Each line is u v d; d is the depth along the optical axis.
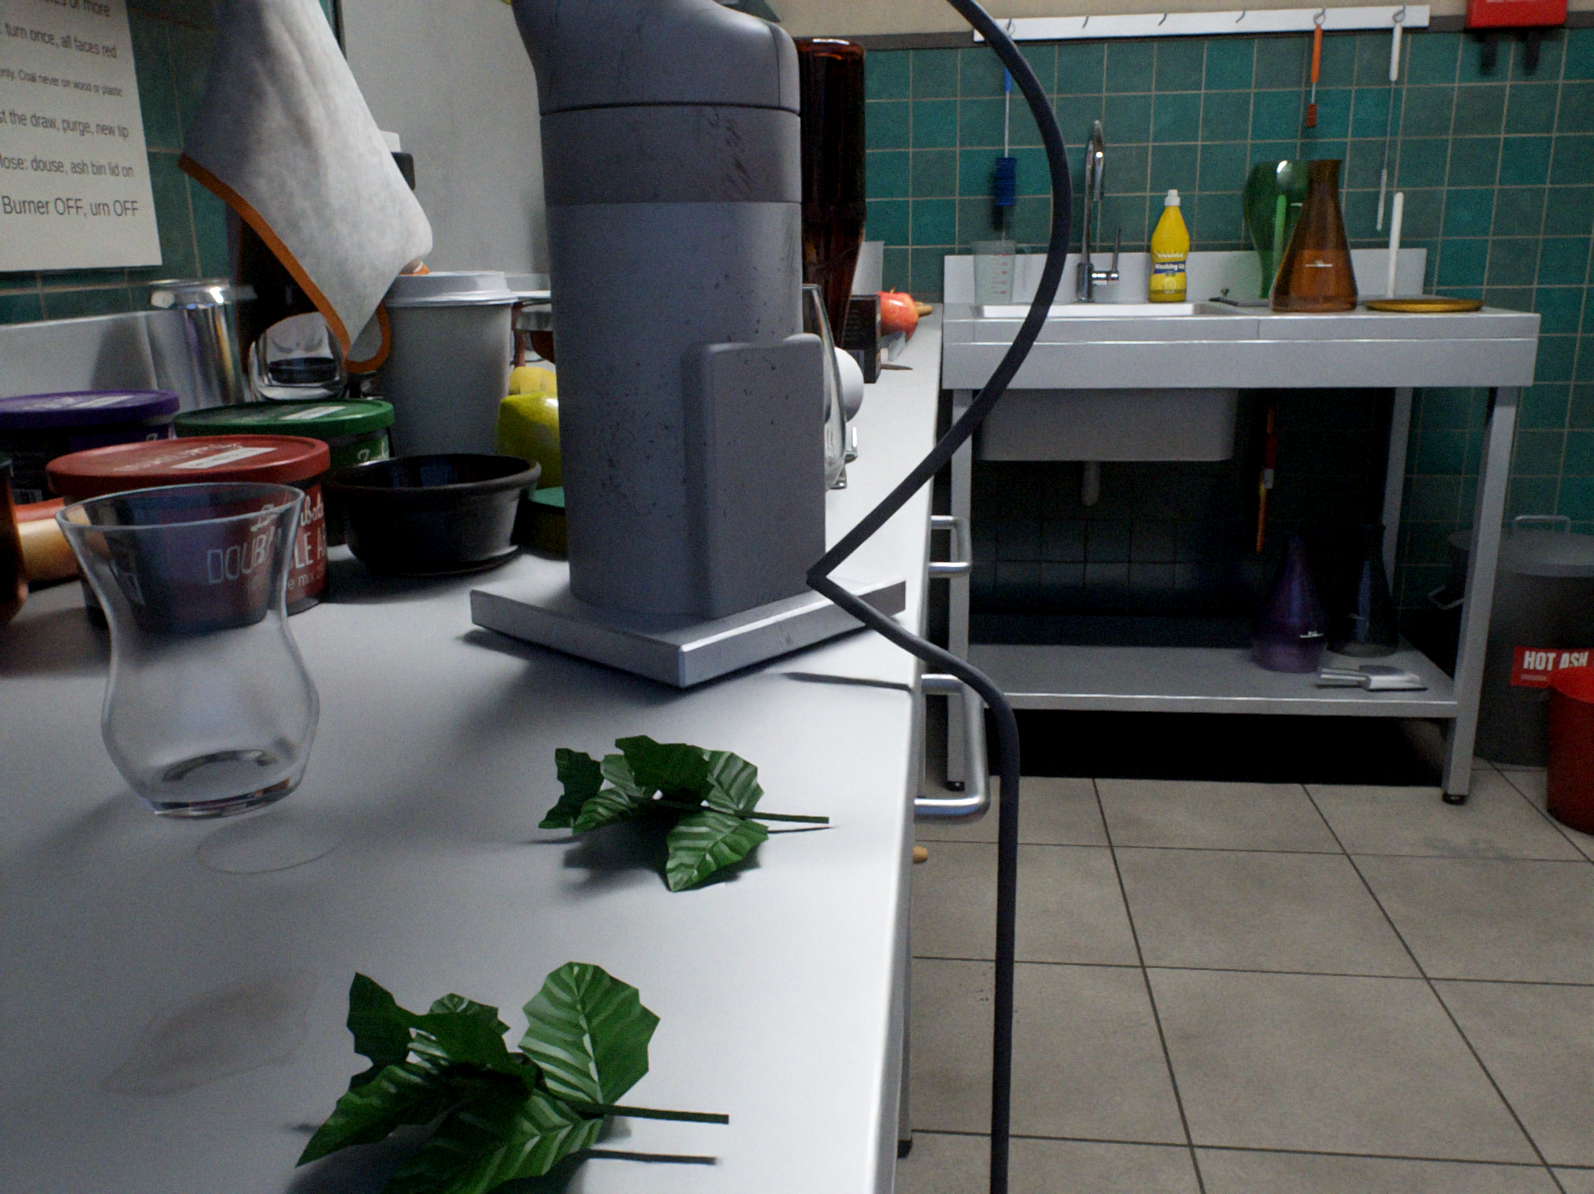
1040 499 2.991
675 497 0.462
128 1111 0.234
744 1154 0.220
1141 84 2.743
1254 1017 1.823
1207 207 2.792
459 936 0.290
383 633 0.517
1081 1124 1.611
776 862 0.322
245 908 0.304
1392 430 2.813
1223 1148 1.567
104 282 0.968
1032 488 2.987
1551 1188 1.492
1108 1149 1.567
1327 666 2.647
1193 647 2.781
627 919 0.296
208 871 0.323
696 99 0.429
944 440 0.455
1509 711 2.634
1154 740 2.819
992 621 2.992
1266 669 2.635
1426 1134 1.584
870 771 0.376
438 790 0.368
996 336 2.320
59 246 0.908
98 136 0.949
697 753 0.331
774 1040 0.251
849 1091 0.236
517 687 0.452
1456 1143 1.567
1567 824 2.379
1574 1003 1.844
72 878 0.320
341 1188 0.214
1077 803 2.516
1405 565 2.945
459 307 0.748
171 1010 0.264
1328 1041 1.767
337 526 0.665
